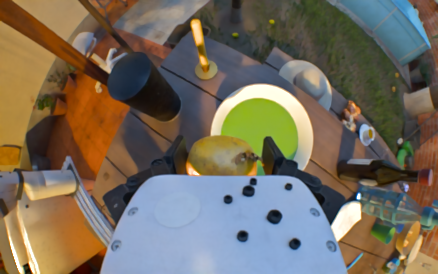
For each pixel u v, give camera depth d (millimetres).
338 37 1312
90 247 736
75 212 710
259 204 59
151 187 68
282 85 424
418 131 945
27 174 159
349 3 1301
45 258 271
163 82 278
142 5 1354
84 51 696
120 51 1265
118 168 396
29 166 822
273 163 112
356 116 663
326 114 416
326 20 1258
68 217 617
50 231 400
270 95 351
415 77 1185
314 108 417
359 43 1312
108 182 388
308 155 309
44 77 764
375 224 361
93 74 716
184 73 426
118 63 223
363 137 716
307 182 91
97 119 1181
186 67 428
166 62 431
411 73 1264
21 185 126
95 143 1155
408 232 286
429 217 94
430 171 94
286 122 359
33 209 329
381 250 348
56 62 842
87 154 1142
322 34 1252
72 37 874
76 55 507
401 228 270
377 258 343
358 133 729
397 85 1263
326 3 1358
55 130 1165
